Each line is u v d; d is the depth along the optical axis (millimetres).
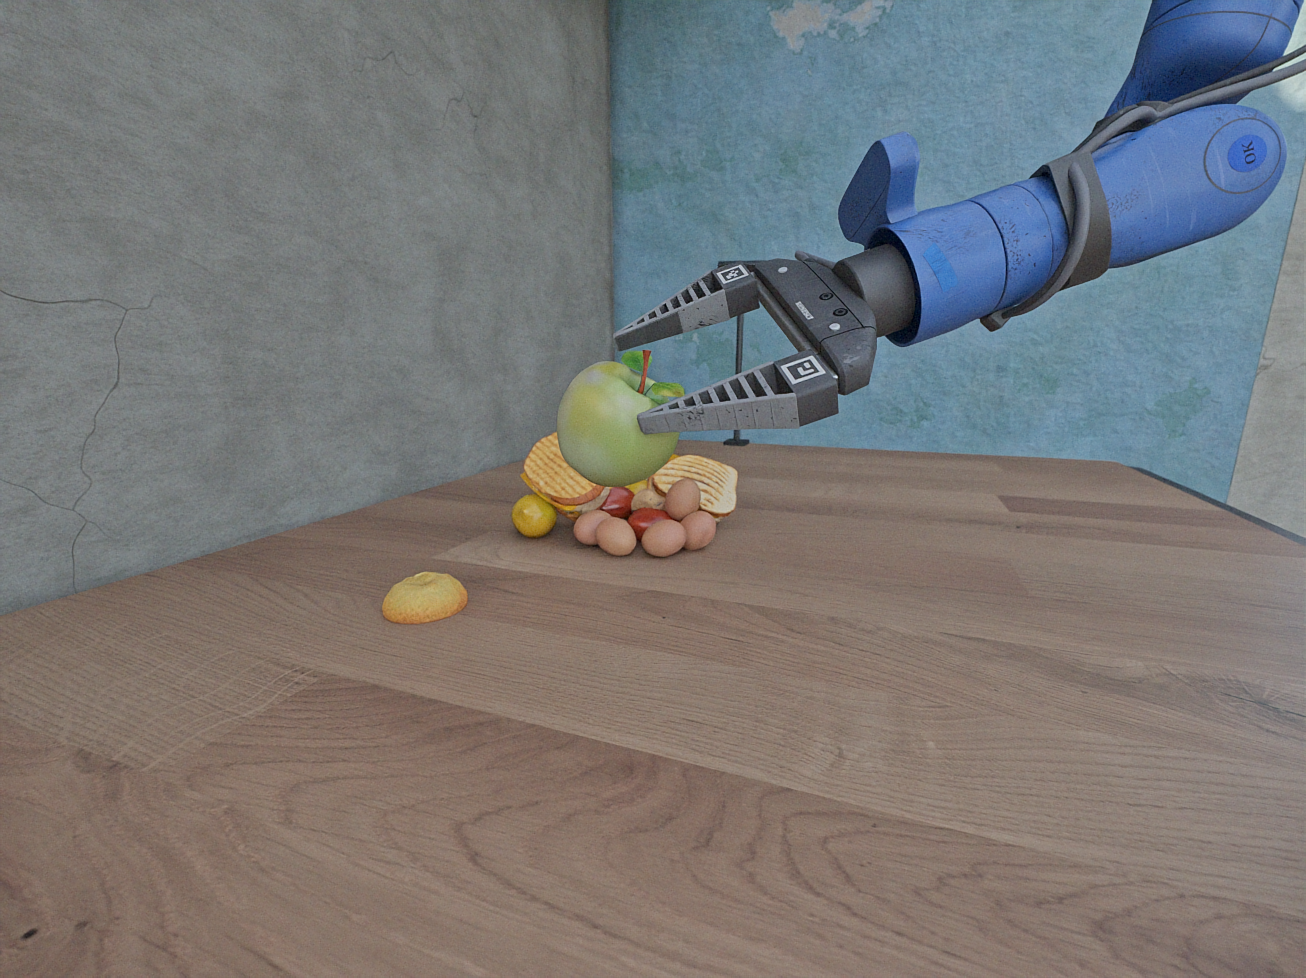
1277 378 1451
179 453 747
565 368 1699
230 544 817
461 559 709
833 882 274
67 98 619
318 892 270
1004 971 234
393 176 1043
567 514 779
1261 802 322
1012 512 909
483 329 1319
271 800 326
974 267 324
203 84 741
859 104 1623
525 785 336
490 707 411
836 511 919
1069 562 691
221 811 318
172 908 263
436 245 1158
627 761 356
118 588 624
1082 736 378
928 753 362
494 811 317
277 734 382
